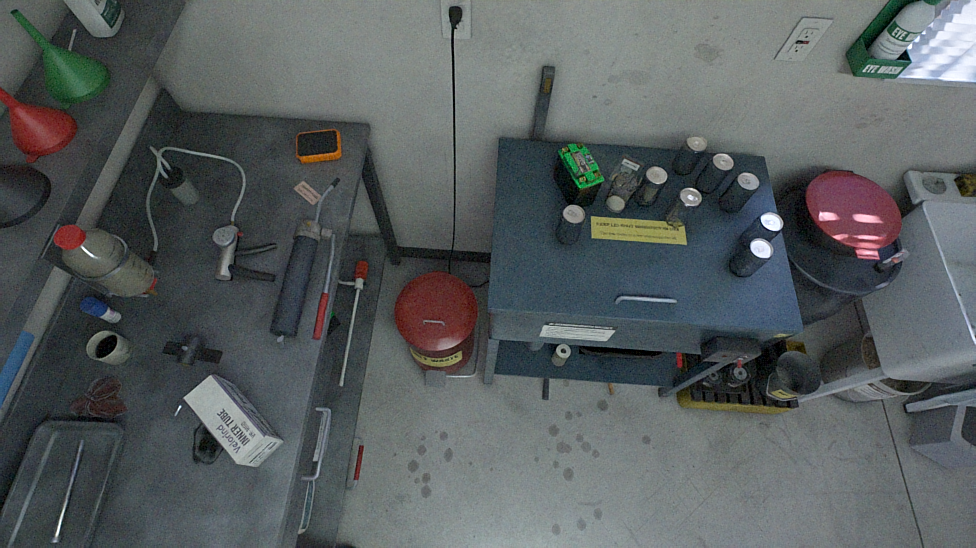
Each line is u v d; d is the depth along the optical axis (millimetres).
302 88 1387
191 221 1331
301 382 1149
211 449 1081
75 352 1168
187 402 1017
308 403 1134
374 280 2033
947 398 1478
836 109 1322
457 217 1959
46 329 1104
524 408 2016
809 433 1997
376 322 2164
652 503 1872
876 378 1625
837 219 1323
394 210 1944
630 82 1287
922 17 1005
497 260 1285
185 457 1073
